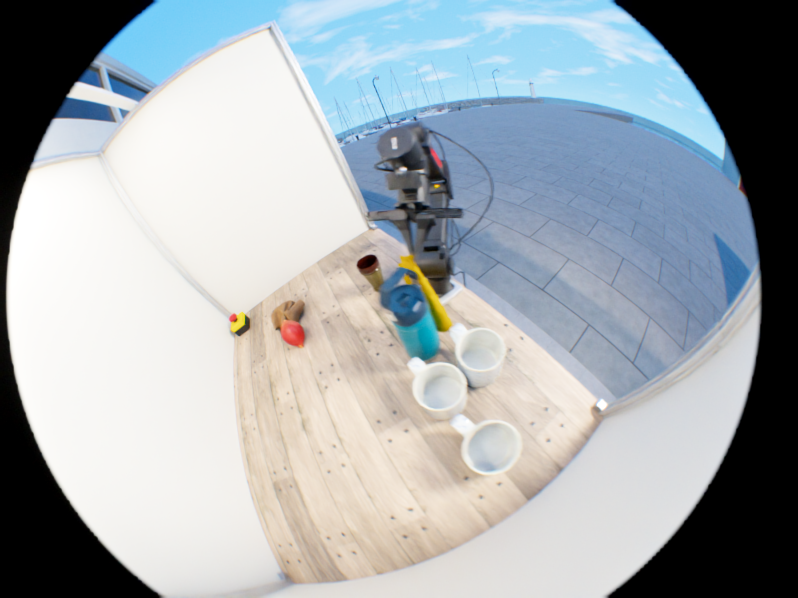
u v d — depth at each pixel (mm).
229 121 419
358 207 848
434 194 532
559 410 271
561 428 248
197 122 355
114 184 247
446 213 335
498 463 256
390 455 335
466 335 368
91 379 106
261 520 259
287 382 527
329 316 643
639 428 93
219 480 272
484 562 93
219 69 266
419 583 95
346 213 839
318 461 358
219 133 426
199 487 209
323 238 853
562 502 116
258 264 770
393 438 357
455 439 319
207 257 638
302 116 533
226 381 560
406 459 321
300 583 126
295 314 656
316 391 483
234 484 300
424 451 322
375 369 475
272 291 866
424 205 322
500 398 338
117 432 113
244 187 586
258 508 284
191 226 545
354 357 516
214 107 356
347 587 114
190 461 242
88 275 158
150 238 447
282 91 440
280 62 358
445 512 228
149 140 273
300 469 351
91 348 132
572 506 93
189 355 459
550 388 305
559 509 107
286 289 842
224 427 420
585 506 75
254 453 398
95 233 184
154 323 369
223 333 702
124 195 301
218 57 228
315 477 333
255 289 818
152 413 229
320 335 604
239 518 222
